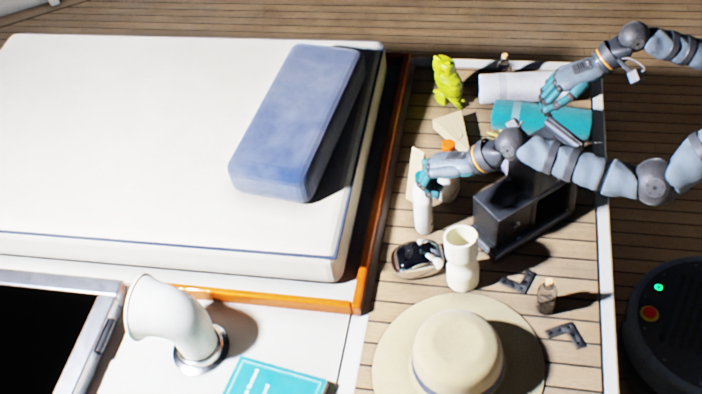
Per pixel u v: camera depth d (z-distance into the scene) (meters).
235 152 1.655
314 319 1.602
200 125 1.870
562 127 1.573
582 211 1.713
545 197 1.728
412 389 1.455
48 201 1.753
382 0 3.364
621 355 2.019
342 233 1.617
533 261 1.638
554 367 1.470
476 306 1.568
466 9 3.252
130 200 1.726
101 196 1.745
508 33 3.112
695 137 1.202
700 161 1.192
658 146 2.613
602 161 1.283
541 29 3.106
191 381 1.536
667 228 2.382
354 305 1.573
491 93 1.916
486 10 3.232
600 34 3.044
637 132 2.667
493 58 3.018
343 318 1.596
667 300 1.967
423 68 2.104
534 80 1.904
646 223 2.404
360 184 1.777
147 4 3.549
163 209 1.696
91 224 1.690
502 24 3.156
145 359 1.582
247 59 2.024
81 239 1.685
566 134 1.562
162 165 1.790
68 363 1.531
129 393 1.534
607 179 1.270
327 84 1.767
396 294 1.621
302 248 1.584
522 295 1.585
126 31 3.422
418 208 1.647
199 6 3.491
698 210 2.415
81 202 1.739
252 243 1.606
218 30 3.350
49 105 1.987
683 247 2.328
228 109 1.898
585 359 1.474
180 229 1.652
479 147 1.374
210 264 1.663
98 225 1.686
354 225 1.759
